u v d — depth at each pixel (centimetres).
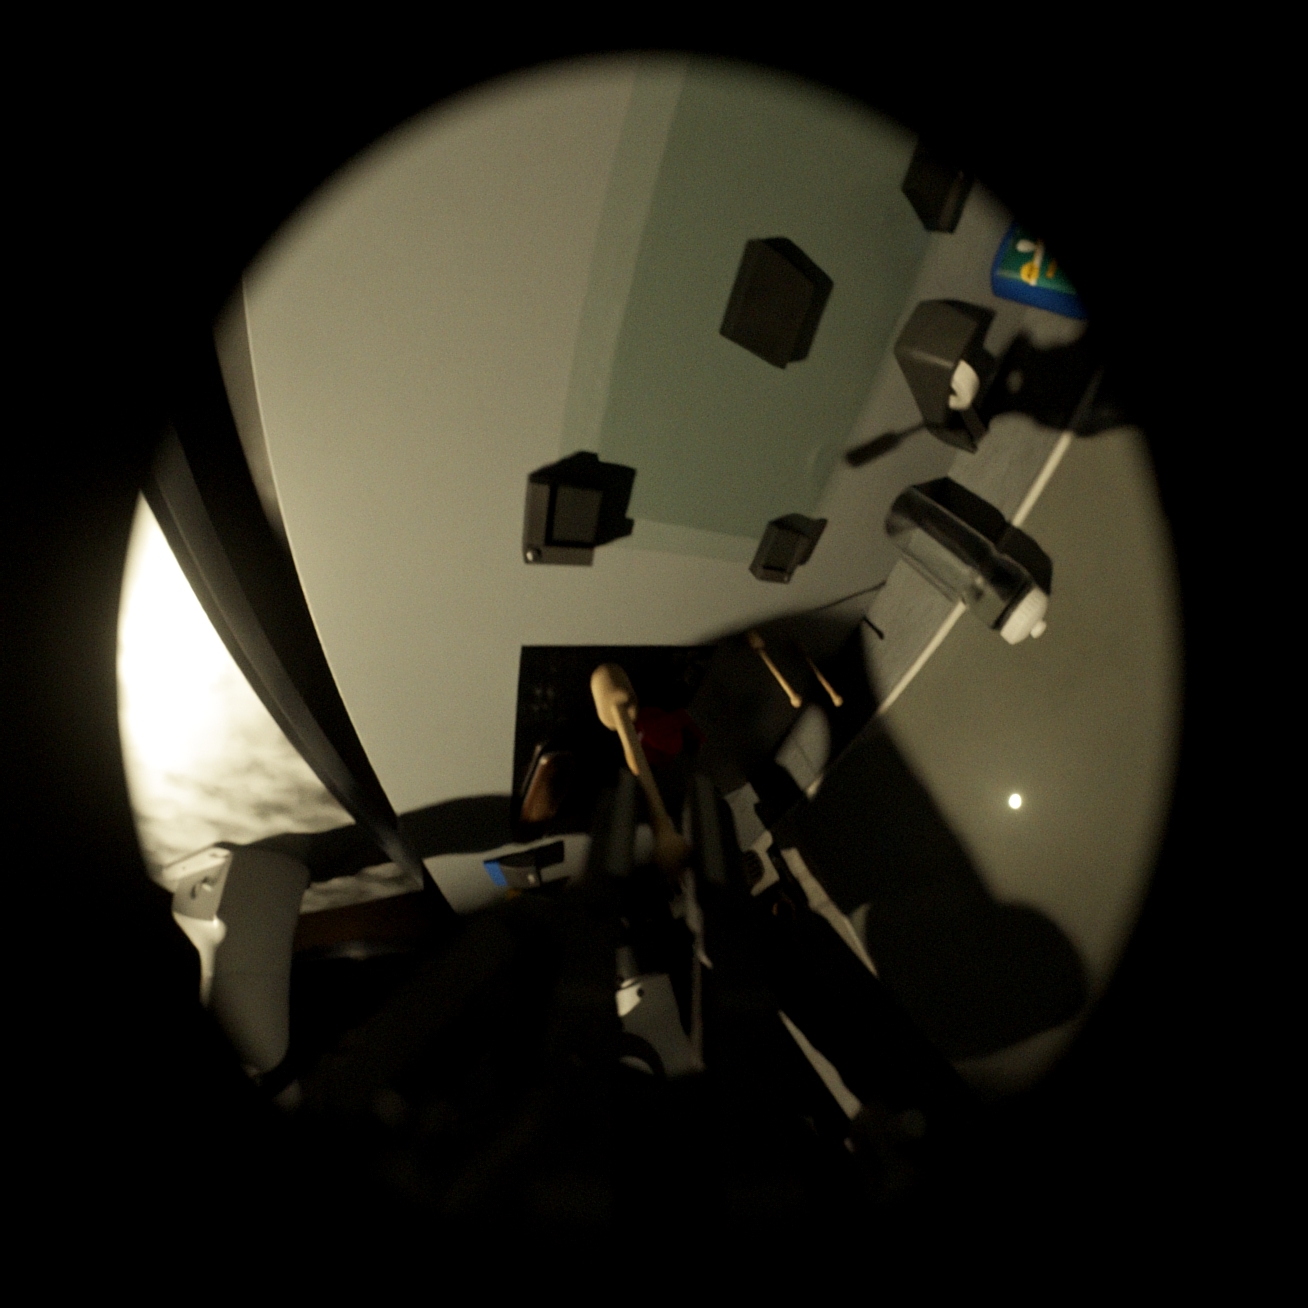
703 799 10.1
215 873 25.4
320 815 31.7
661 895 123.1
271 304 9.0
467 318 14.1
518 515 22.7
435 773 35.4
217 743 20.3
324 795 30.2
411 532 19.9
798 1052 68.4
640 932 50.2
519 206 11.5
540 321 15.7
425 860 46.5
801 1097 57.1
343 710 103.7
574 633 31.8
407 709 28.4
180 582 13.1
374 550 19.3
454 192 10.0
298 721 26.5
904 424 31.1
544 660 32.3
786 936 6.7
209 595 15.4
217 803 23.3
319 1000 153.0
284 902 30.4
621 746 48.0
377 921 71.0
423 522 19.9
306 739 27.5
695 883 8.5
